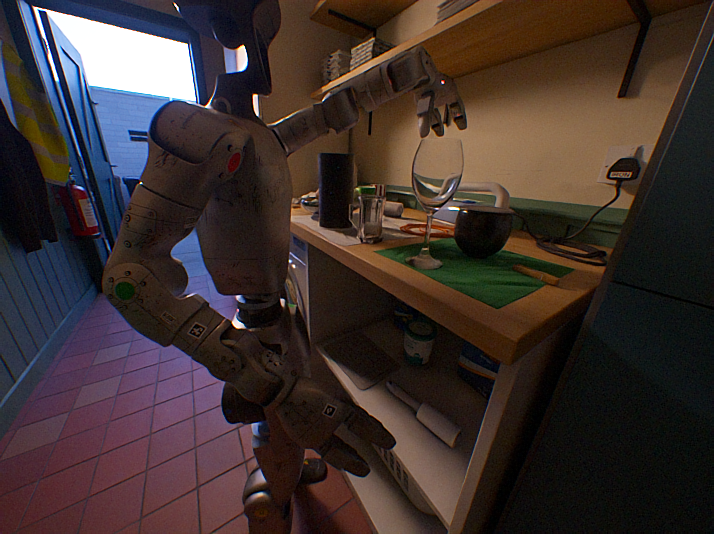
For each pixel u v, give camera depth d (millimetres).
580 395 322
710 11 210
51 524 745
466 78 872
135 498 816
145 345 1510
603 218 616
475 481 367
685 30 490
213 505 808
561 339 369
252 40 336
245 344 311
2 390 1029
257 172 346
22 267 1282
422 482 523
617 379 289
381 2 999
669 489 266
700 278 228
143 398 1168
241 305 486
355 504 826
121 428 1030
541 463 377
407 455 573
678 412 252
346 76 964
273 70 1168
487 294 351
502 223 450
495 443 341
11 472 865
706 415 237
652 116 543
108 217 2225
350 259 514
